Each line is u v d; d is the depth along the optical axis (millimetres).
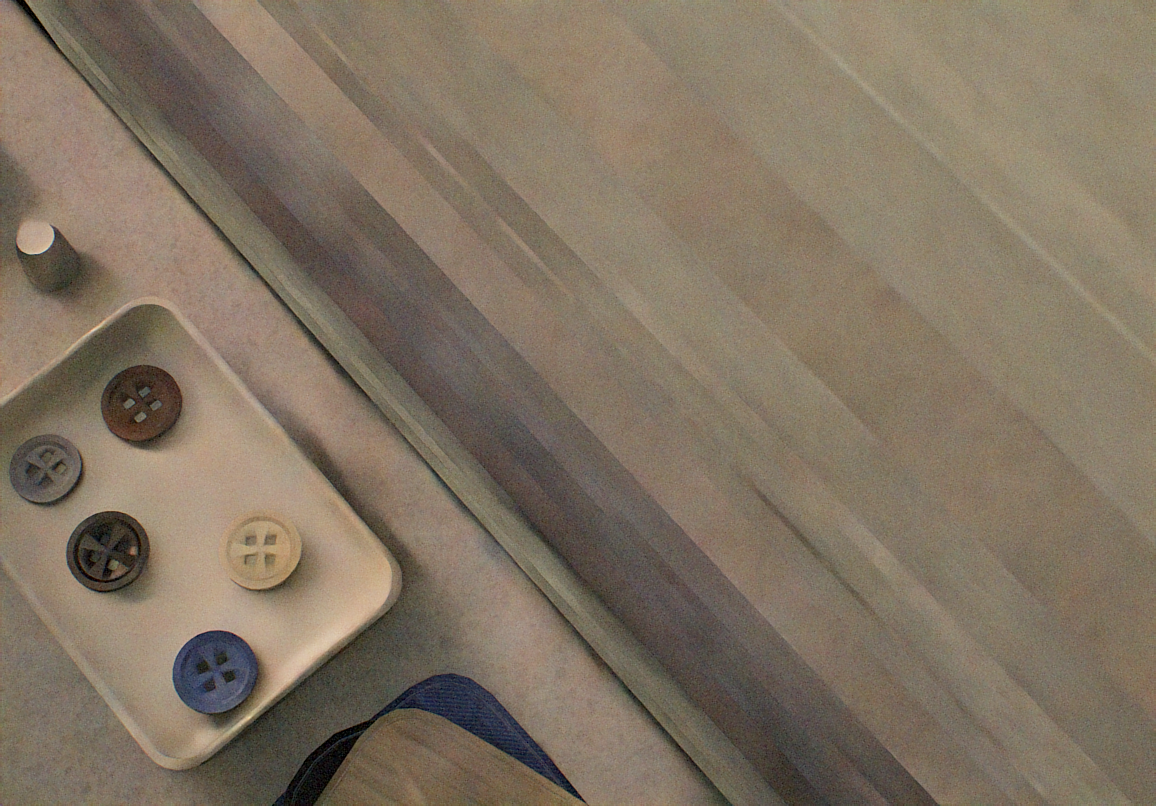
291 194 610
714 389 383
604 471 513
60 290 624
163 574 586
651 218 351
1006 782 399
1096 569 316
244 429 601
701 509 482
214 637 574
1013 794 400
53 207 634
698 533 483
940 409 326
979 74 226
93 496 595
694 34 283
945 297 273
